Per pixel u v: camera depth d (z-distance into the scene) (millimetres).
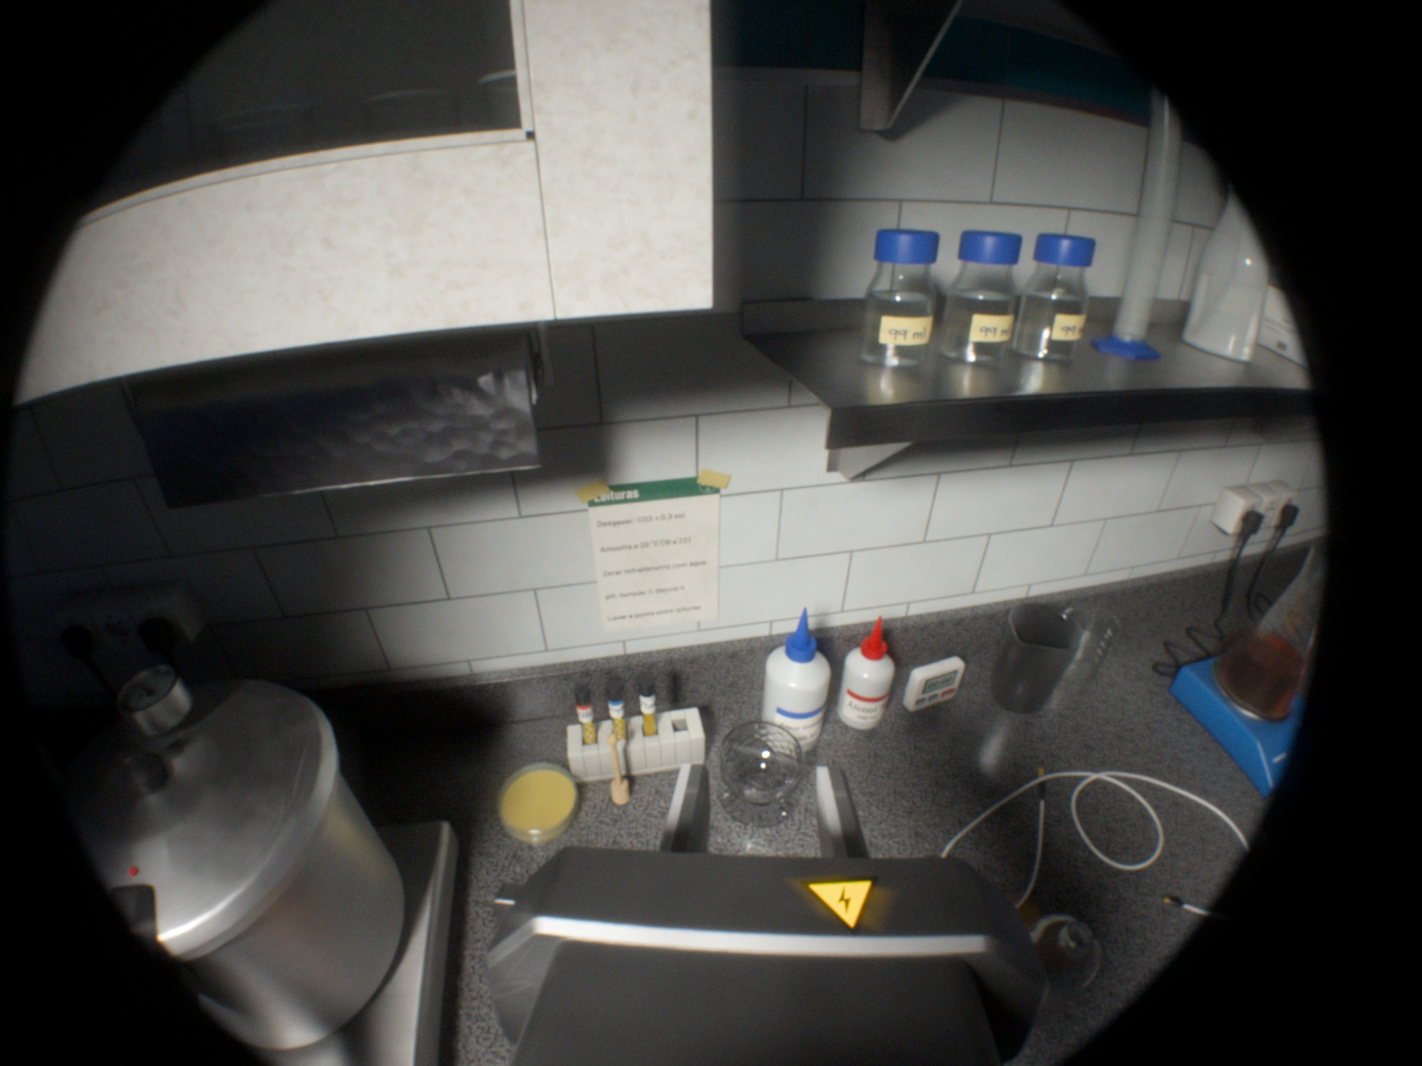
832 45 441
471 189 216
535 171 216
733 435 619
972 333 443
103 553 572
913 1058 79
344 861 390
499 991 116
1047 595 819
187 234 204
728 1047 85
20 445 490
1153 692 743
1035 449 688
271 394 387
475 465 430
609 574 687
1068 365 456
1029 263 564
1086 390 401
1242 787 590
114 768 346
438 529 625
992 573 787
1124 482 740
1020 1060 401
